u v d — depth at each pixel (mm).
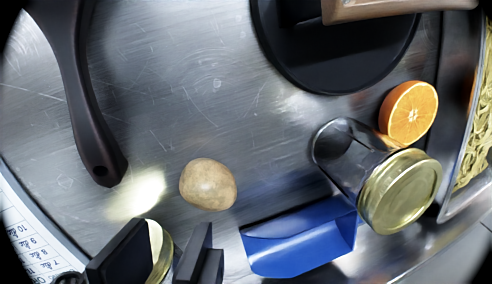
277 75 199
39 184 175
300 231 223
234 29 173
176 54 168
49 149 167
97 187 193
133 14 149
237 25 172
